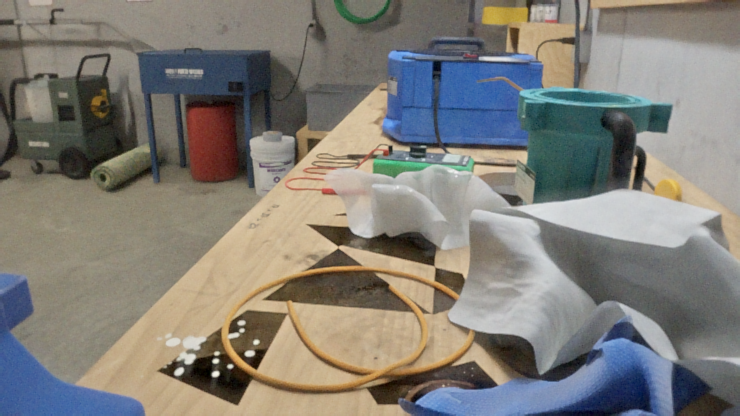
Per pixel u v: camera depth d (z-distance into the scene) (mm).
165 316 524
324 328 509
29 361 303
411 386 430
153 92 3764
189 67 3671
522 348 474
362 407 406
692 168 994
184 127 4416
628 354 310
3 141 4692
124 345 476
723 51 894
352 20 3887
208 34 4143
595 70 1691
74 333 2090
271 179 3667
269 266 634
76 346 2007
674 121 1084
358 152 1169
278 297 564
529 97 639
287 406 405
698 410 402
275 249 680
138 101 4398
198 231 3115
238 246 687
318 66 4110
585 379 324
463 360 464
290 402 410
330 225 761
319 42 4051
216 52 3796
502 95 1164
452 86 1167
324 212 810
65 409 290
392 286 578
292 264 640
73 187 3875
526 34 1869
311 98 3691
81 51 4324
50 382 305
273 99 4240
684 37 1051
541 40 1868
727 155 869
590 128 595
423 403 403
